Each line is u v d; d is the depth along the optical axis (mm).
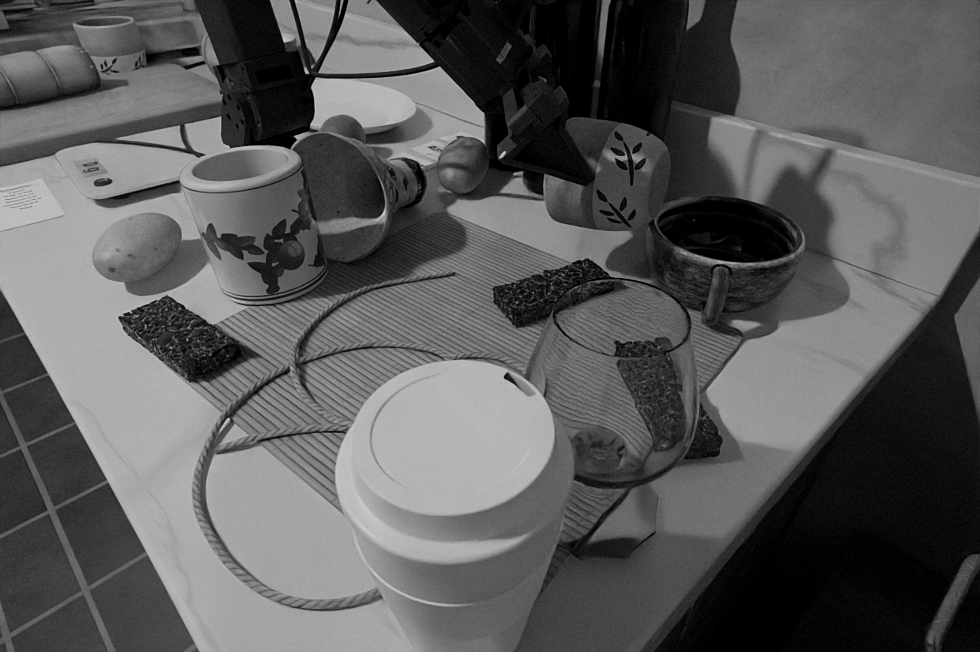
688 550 338
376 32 961
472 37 406
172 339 457
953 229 503
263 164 528
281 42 571
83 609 1237
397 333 488
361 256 558
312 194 598
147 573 1296
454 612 218
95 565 1312
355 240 601
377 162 539
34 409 1681
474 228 628
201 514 352
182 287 547
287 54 573
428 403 230
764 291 483
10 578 1292
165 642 1184
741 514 357
